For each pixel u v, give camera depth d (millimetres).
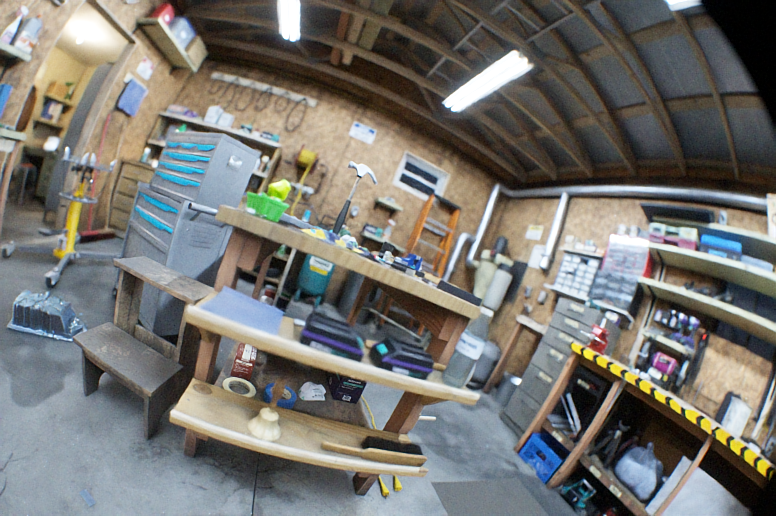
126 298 840
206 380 690
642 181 1517
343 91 2998
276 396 591
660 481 600
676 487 420
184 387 946
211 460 781
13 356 539
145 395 672
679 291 970
